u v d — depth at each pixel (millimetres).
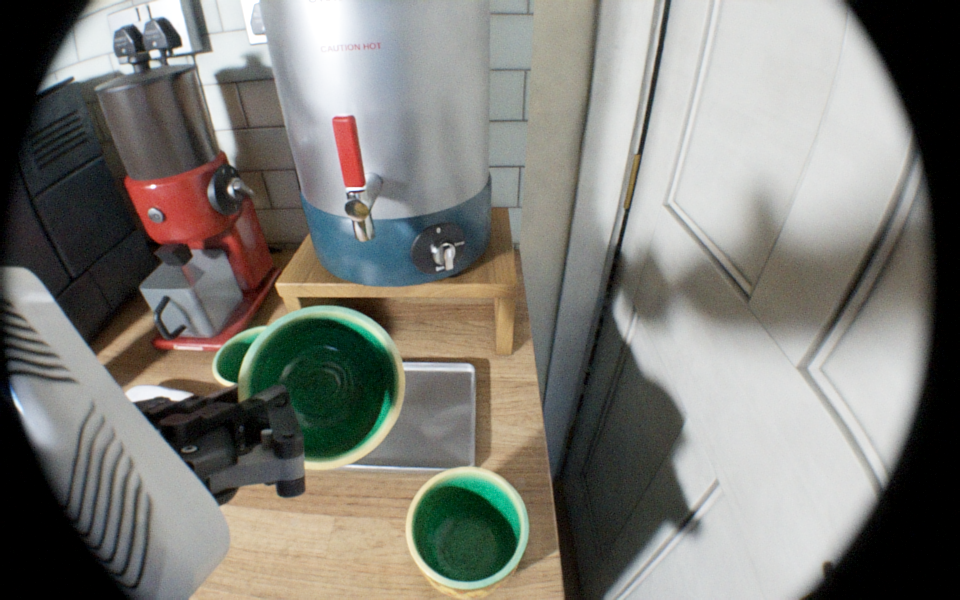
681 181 567
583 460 1054
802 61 324
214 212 531
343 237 431
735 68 425
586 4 544
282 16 318
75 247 547
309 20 309
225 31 565
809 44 311
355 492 412
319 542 370
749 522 391
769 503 363
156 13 514
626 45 558
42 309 77
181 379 533
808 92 322
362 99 343
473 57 370
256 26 511
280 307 658
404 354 570
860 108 256
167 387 521
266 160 691
